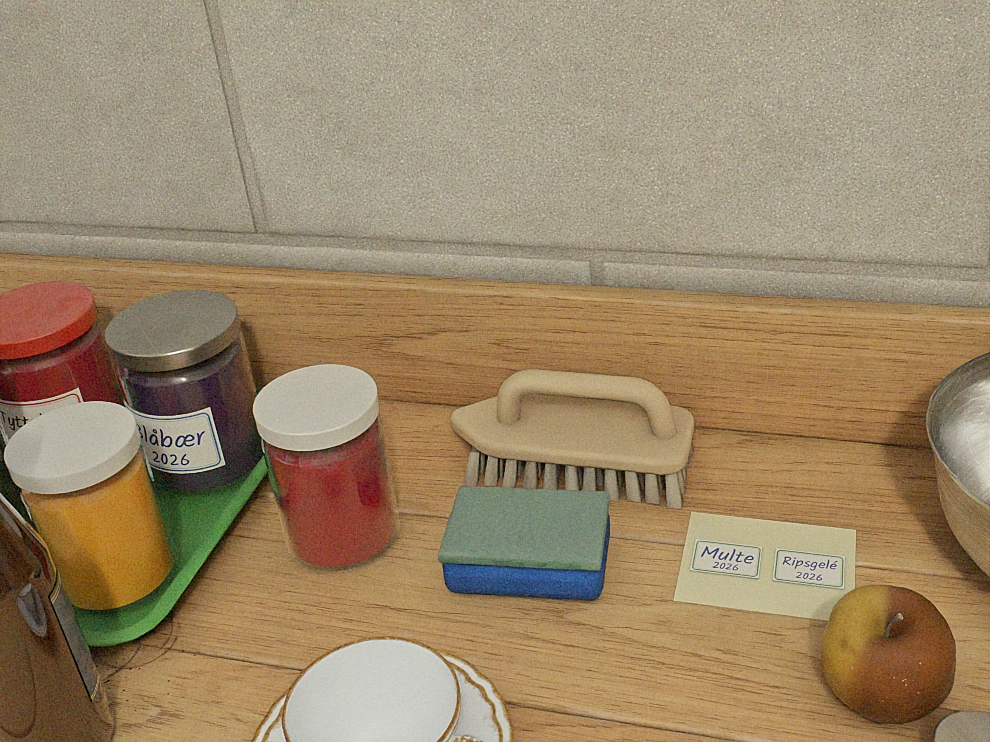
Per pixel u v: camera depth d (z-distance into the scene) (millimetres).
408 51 722
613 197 739
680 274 757
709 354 759
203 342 717
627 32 678
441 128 746
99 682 593
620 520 720
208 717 614
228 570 713
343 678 585
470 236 785
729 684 602
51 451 642
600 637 638
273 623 670
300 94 760
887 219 698
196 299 767
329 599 683
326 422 650
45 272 880
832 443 768
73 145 834
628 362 780
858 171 686
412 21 711
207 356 722
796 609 643
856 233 708
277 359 864
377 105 749
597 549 649
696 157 709
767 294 747
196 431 742
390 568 701
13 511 532
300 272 829
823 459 754
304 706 568
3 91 824
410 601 676
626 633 639
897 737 565
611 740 579
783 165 697
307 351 852
